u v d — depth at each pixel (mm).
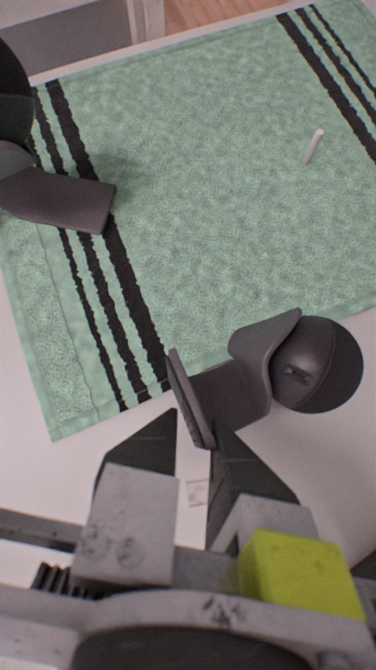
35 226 247
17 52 1077
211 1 1346
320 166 261
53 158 261
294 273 240
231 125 270
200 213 251
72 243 244
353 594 61
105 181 256
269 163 262
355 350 170
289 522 84
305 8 303
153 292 236
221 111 273
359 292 237
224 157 262
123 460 100
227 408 209
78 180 248
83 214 241
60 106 273
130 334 229
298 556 65
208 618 51
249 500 87
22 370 226
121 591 66
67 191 246
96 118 270
